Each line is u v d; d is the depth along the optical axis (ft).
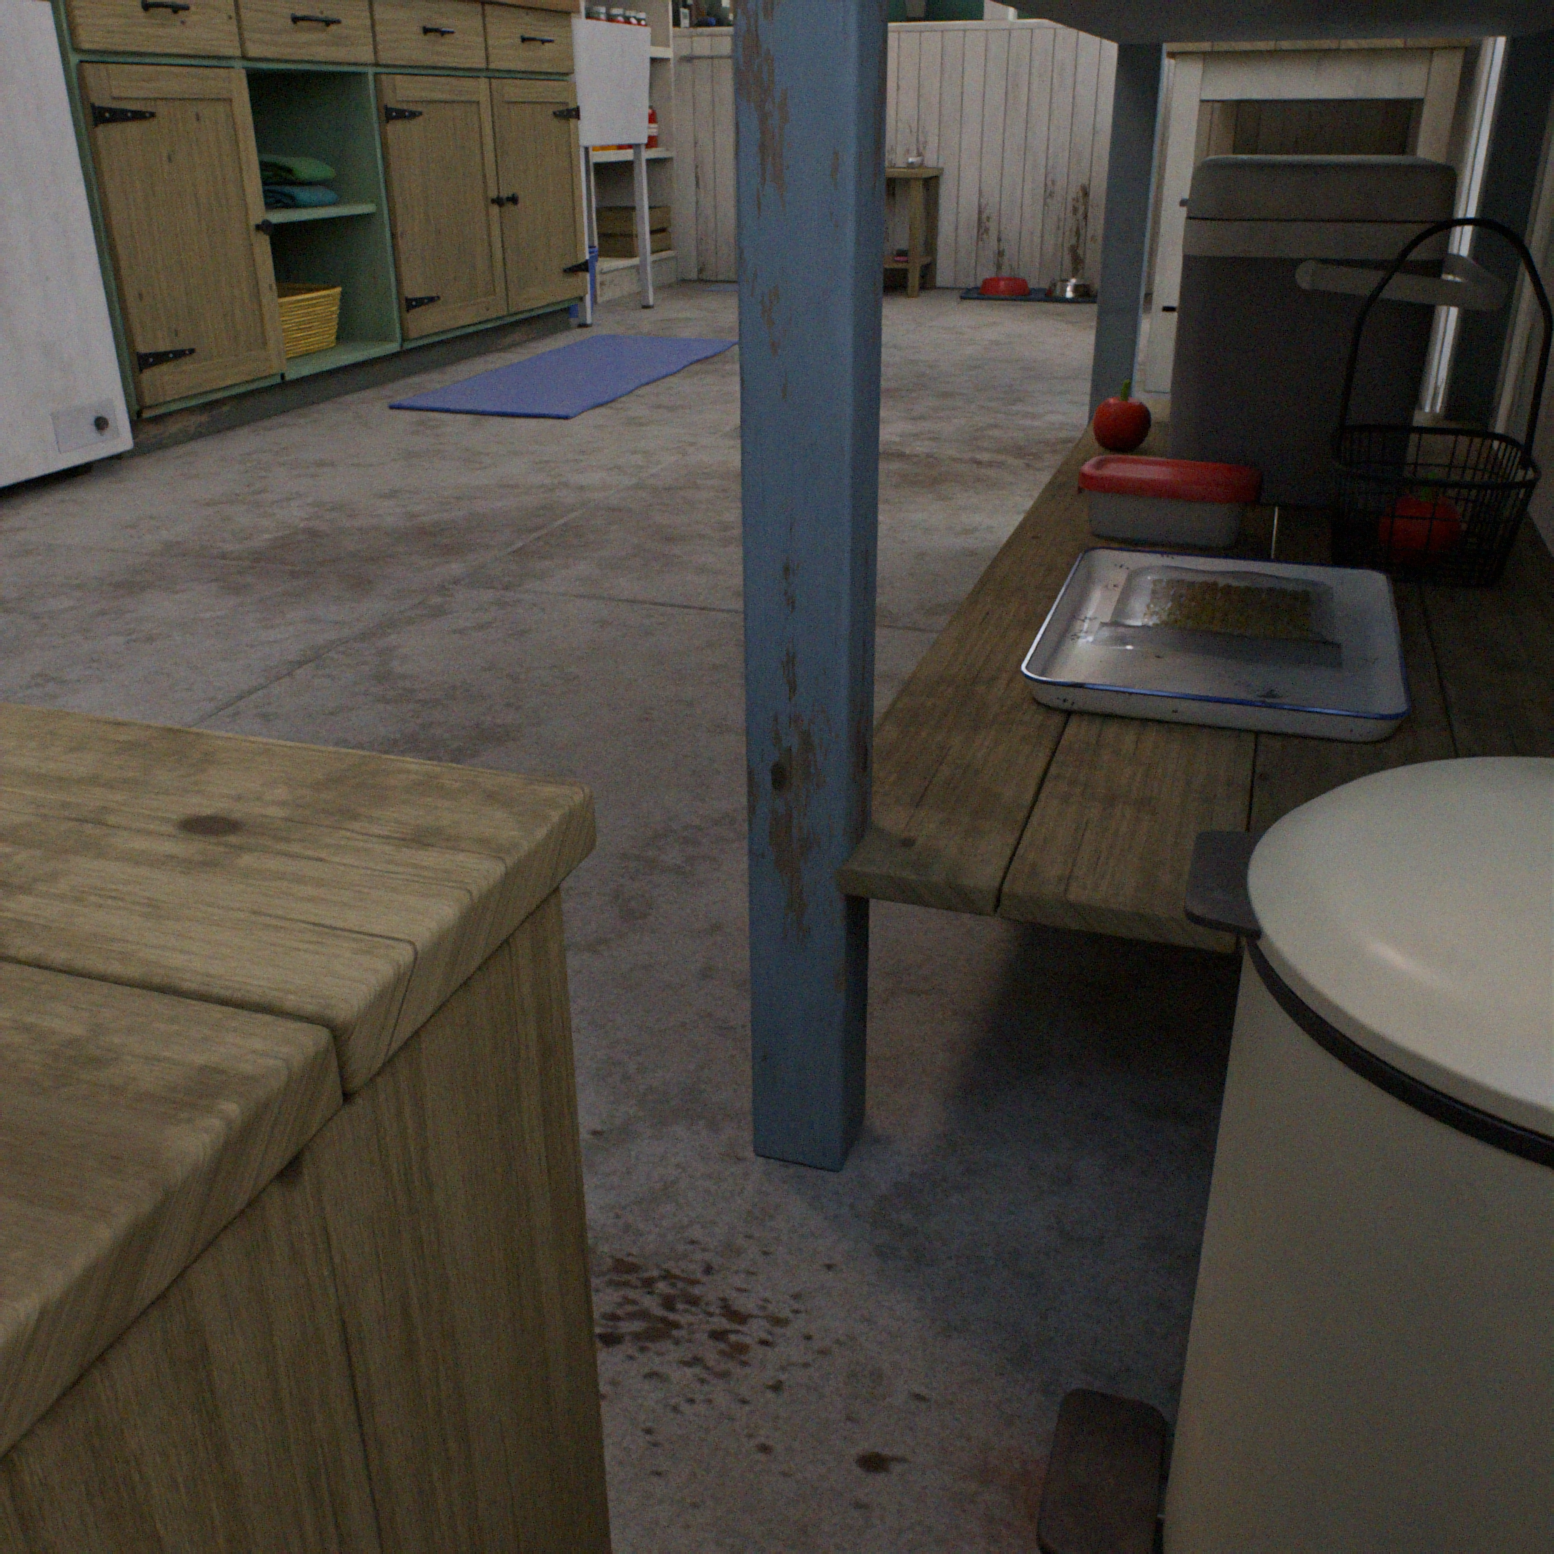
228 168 9.610
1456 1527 1.547
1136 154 6.545
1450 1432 1.512
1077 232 17.423
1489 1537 1.528
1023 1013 3.553
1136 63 6.403
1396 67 10.088
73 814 1.184
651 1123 3.174
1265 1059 1.648
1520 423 6.329
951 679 3.605
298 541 7.534
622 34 14.704
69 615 6.436
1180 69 10.451
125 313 8.923
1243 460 5.124
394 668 5.795
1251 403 5.038
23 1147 0.801
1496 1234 1.407
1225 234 4.839
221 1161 0.817
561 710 5.377
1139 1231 2.860
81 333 8.489
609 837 4.431
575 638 6.114
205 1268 0.836
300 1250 0.926
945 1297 2.704
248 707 5.422
